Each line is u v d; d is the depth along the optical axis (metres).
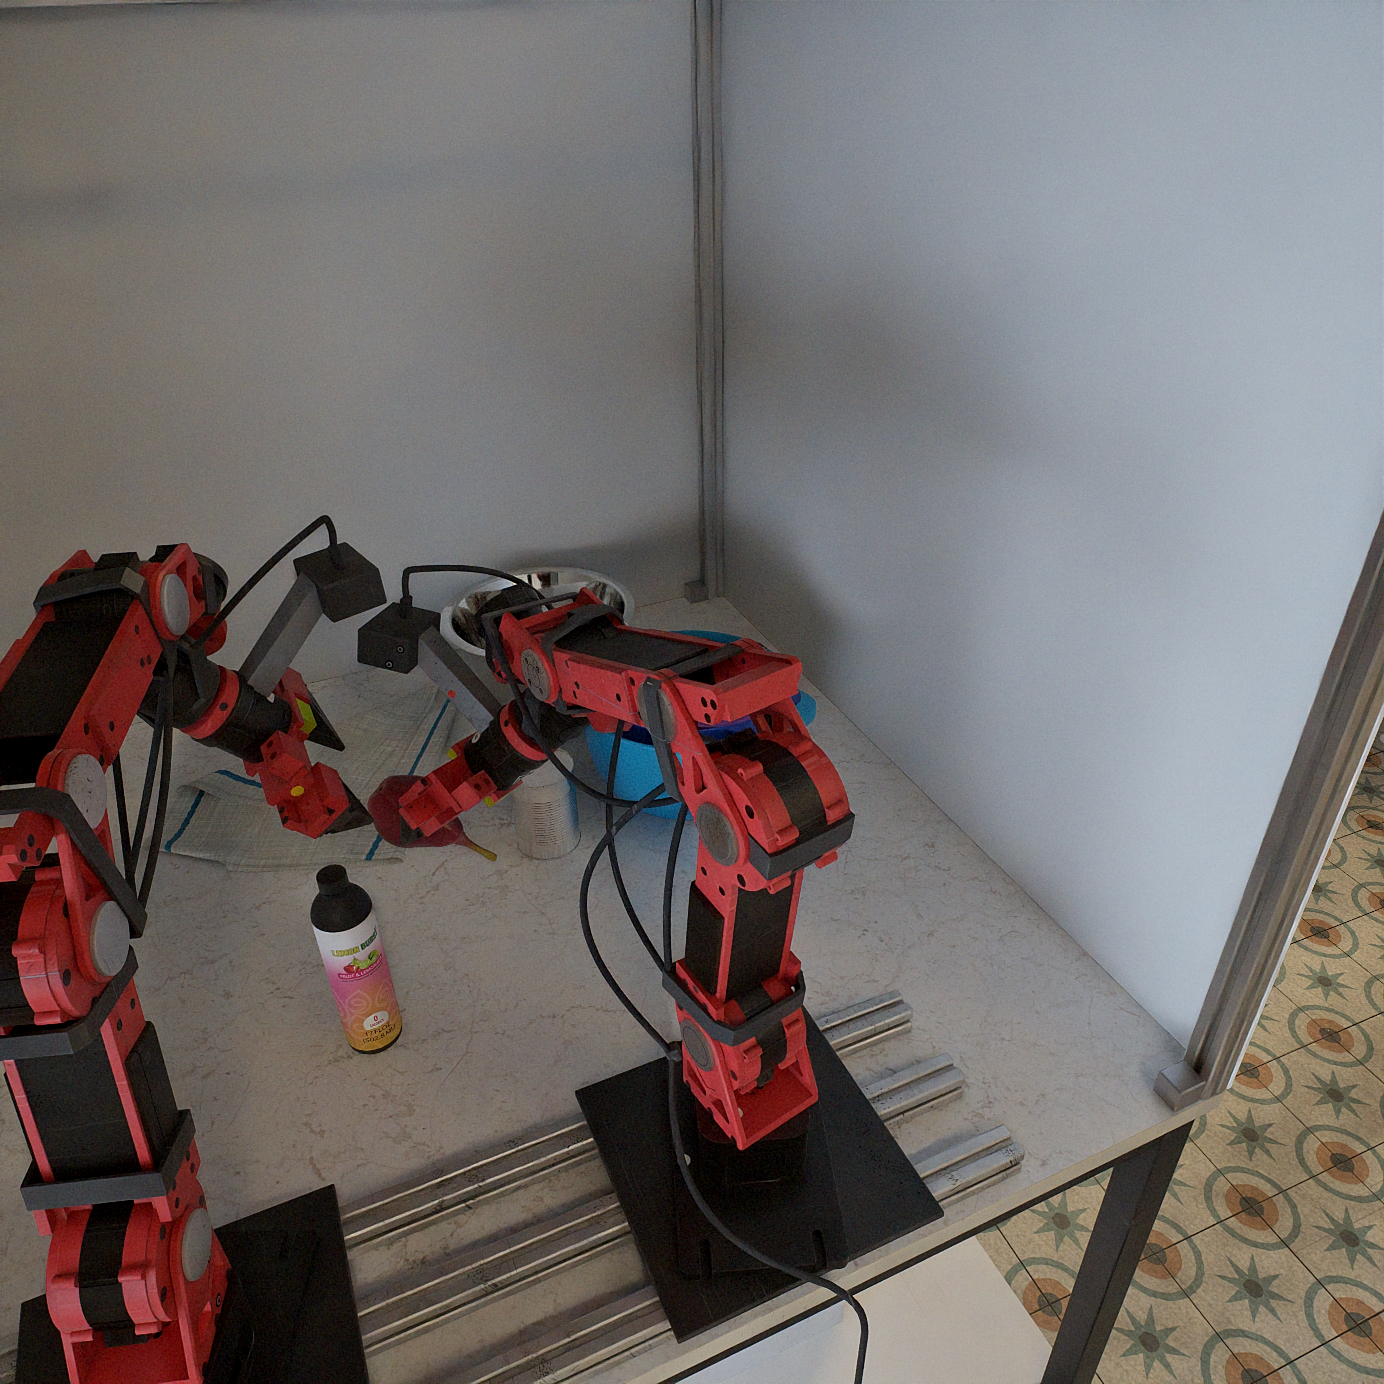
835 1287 0.769
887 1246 0.844
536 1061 0.999
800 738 0.657
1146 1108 0.942
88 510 1.326
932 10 0.965
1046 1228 1.704
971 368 1.037
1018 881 1.176
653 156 1.391
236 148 1.201
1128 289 0.838
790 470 1.435
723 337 1.525
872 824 1.271
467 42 1.241
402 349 1.383
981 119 0.942
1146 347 0.836
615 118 1.349
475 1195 0.875
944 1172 0.868
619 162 1.377
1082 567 0.962
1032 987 1.058
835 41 1.110
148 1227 0.639
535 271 1.403
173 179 1.191
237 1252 0.805
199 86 1.159
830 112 1.150
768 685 0.625
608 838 0.732
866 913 1.149
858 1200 0.838
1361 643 0.703
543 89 1.299
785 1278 0.789
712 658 0.666
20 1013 0.558
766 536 1.554
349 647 1.563
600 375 1.511
